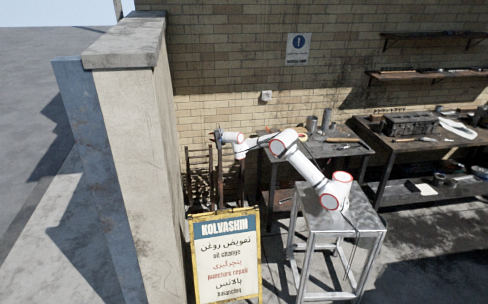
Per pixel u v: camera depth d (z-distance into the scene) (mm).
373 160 3210
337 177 1784
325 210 1842
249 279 1960
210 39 2273
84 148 1160
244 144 2079
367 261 1866
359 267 2397
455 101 2995
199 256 1844
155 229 1440
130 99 1094
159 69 1364
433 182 2905
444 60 2729
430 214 2938
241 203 2843
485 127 2643
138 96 1093
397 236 2685
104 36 1244
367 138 3040
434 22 2522
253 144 2051
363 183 2928
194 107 2534
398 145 2339
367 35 2477
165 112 1508
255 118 2692
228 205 3009
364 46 2522
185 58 2312
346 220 1764
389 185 2884
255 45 2356
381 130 2481
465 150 3380
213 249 1853
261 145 2015
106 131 1142
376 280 2298
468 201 3116
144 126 1158
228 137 2020
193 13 2159
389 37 2371
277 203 2728
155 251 1516
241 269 1929
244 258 1915
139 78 1061
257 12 2232
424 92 2872
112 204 1320
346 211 1837
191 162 2812
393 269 2385
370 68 2638
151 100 1110
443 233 2725
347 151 2403
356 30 2438
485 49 2745
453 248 2577
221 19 2213
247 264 1930
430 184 2930
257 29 2296
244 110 2632
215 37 2272
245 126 2716
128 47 1071
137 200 1333
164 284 1660
